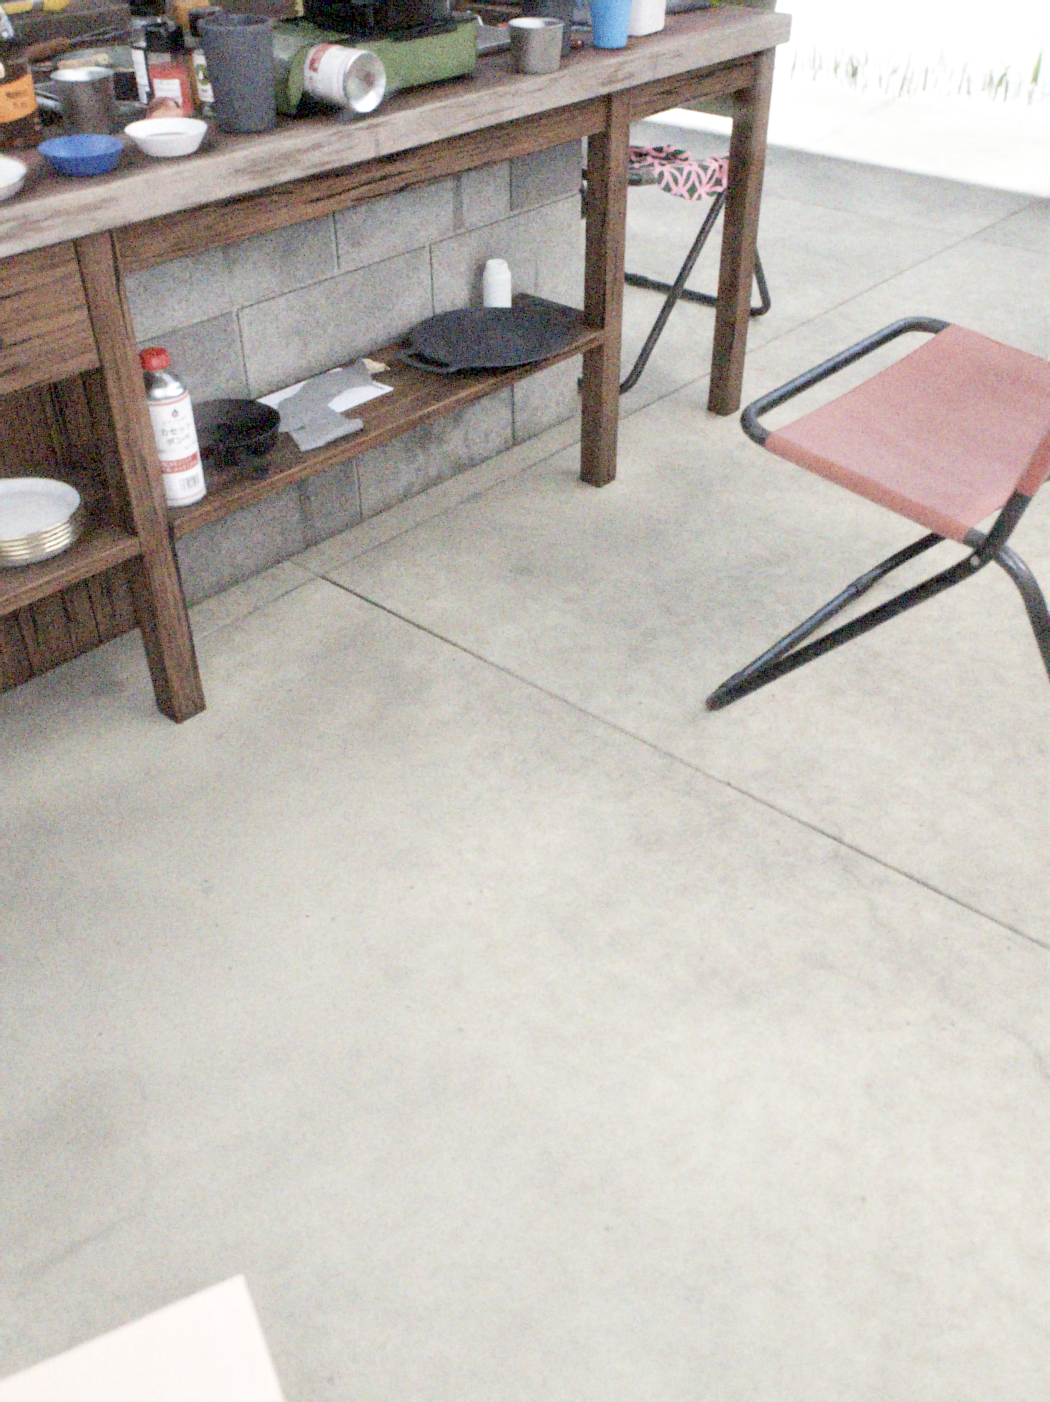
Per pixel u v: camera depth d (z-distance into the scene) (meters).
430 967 1.457
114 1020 1.399
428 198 2.097
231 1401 0.869
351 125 1.619
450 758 1.755
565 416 2.606
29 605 1.843
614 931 1.499
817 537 2.235
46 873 1.580
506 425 2.475
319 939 1.491
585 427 2.336
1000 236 3.555
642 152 2.680
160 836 1.632
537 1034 1.381
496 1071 1.343
